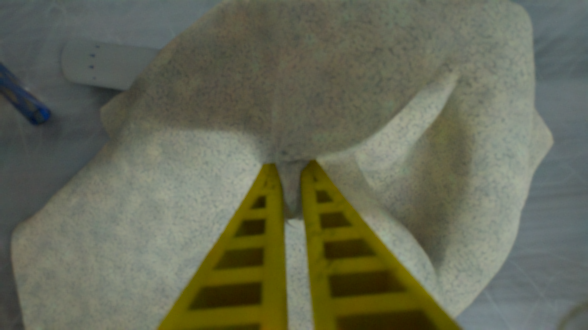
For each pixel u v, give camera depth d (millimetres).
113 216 130
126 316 134
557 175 137
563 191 136
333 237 76
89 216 133
